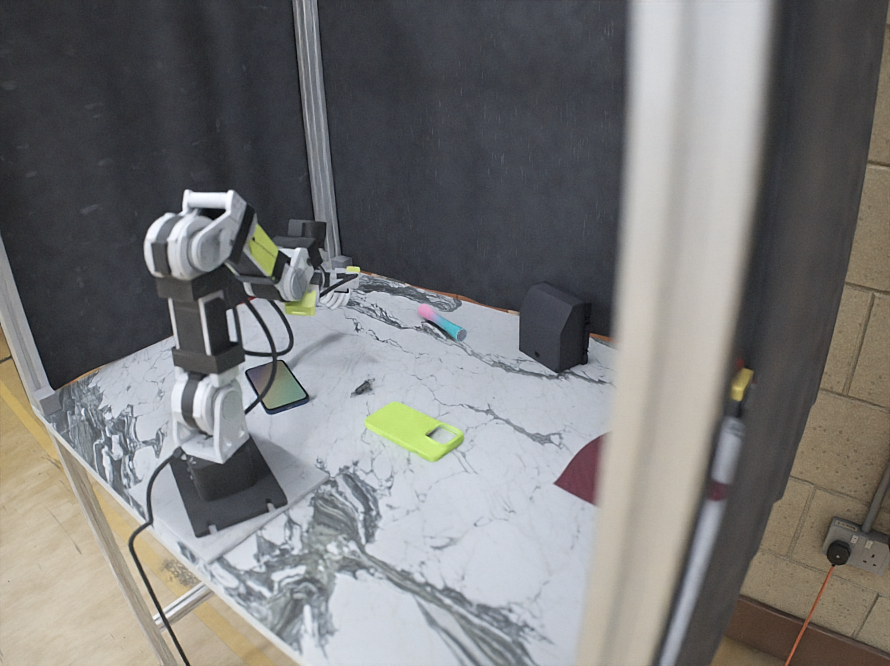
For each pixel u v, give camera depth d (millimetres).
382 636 613
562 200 1122
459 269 1355
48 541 1853
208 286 705
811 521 1236
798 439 711
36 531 1892
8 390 2748
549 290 1088
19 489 2087
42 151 952
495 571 688
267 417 982
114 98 1028
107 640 1519
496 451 887
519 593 658
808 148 166
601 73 971
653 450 242
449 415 972
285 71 1320
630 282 210
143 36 1042
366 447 906
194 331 725
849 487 1152
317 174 1429
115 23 986
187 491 796
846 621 1256
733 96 164
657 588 256
